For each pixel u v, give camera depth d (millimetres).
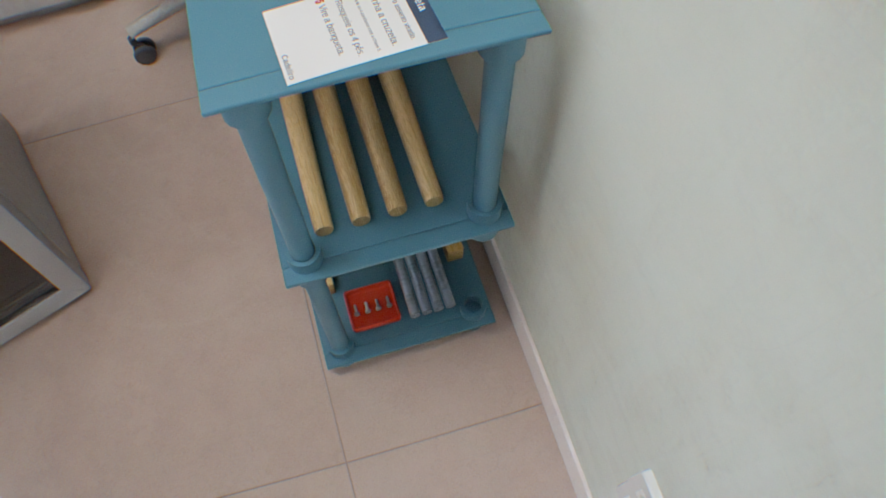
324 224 793
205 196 1269
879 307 310
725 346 471
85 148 1330
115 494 1019
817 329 363
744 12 353
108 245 1225
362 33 529
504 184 974
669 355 570
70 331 1147
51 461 1043
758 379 437
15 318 1101
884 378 318
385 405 1081
